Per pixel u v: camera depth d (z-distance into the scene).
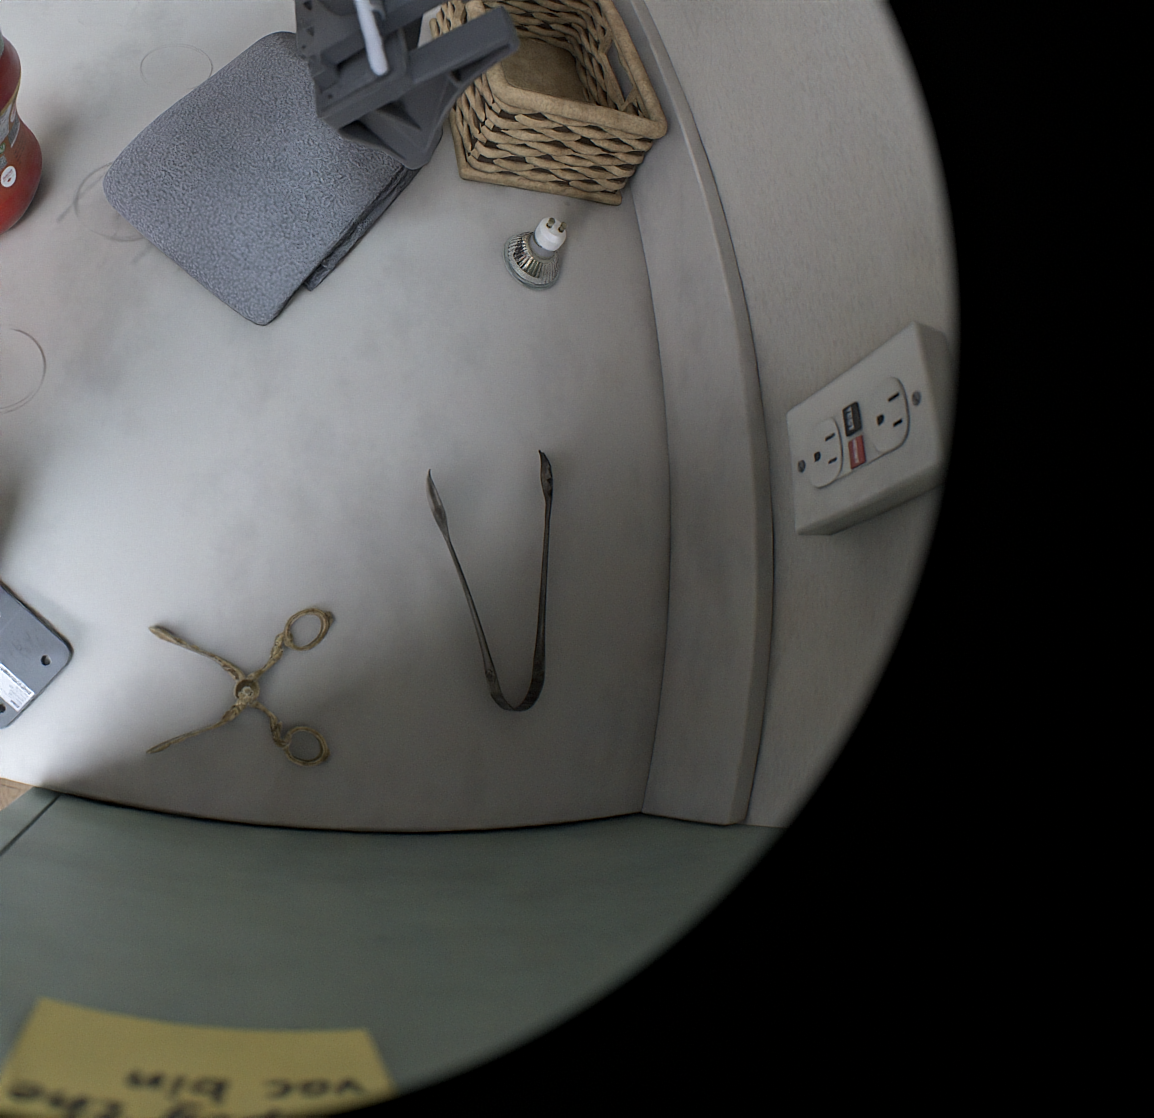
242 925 0.180
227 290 0.471
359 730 0.365
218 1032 0.099
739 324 0.362
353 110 0.304
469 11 0.490
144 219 0.494
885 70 0.209
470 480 0.430
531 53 0.590
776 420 0.322
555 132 0.466
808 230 0.301
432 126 0.332
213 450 0.446
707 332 0.395
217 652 0.391
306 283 0.486
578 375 0.458
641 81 0.457
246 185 0.472
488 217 0.519
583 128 0.456
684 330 0.427
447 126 0.561
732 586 0.310
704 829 0.236
